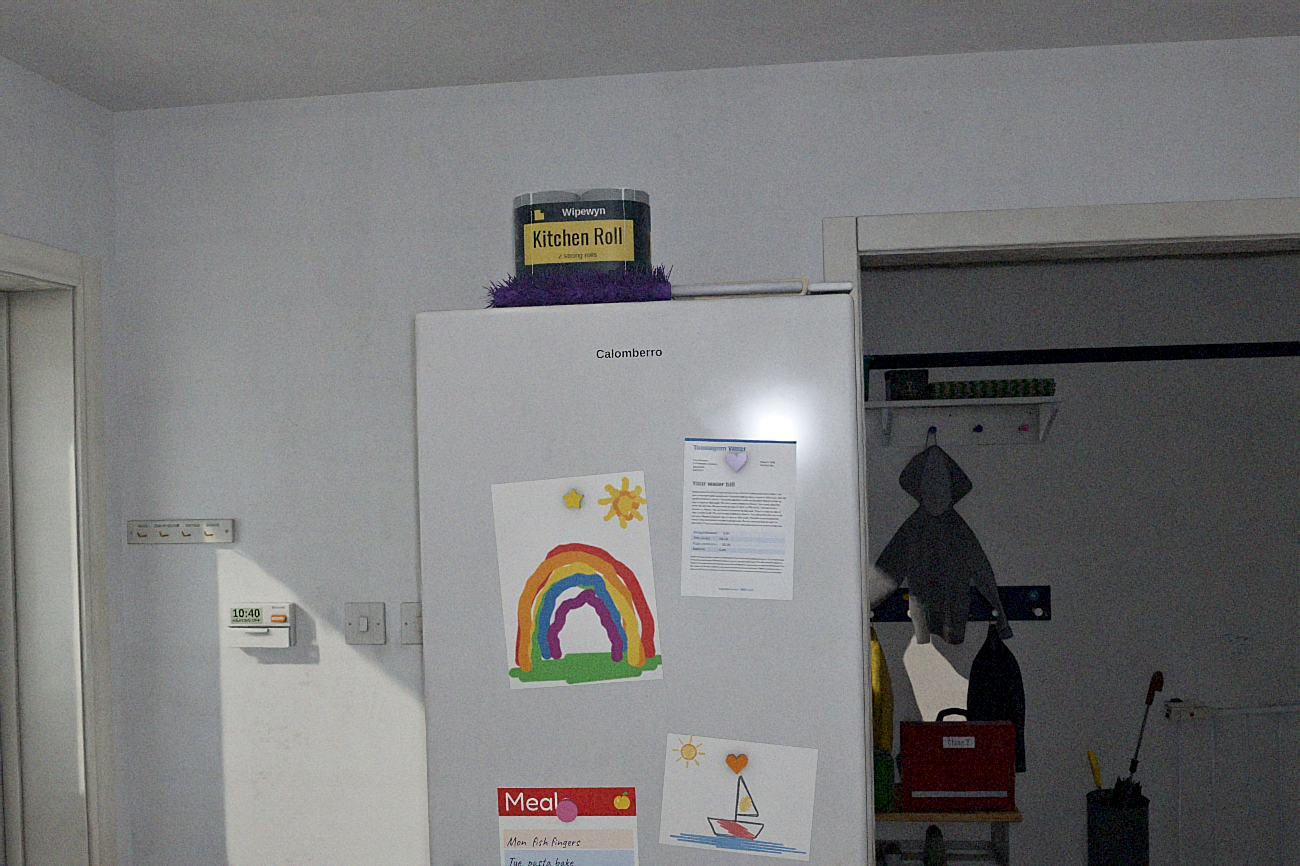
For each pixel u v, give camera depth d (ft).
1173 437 11.800
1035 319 11.976
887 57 6.690
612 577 4.634
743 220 6.798
